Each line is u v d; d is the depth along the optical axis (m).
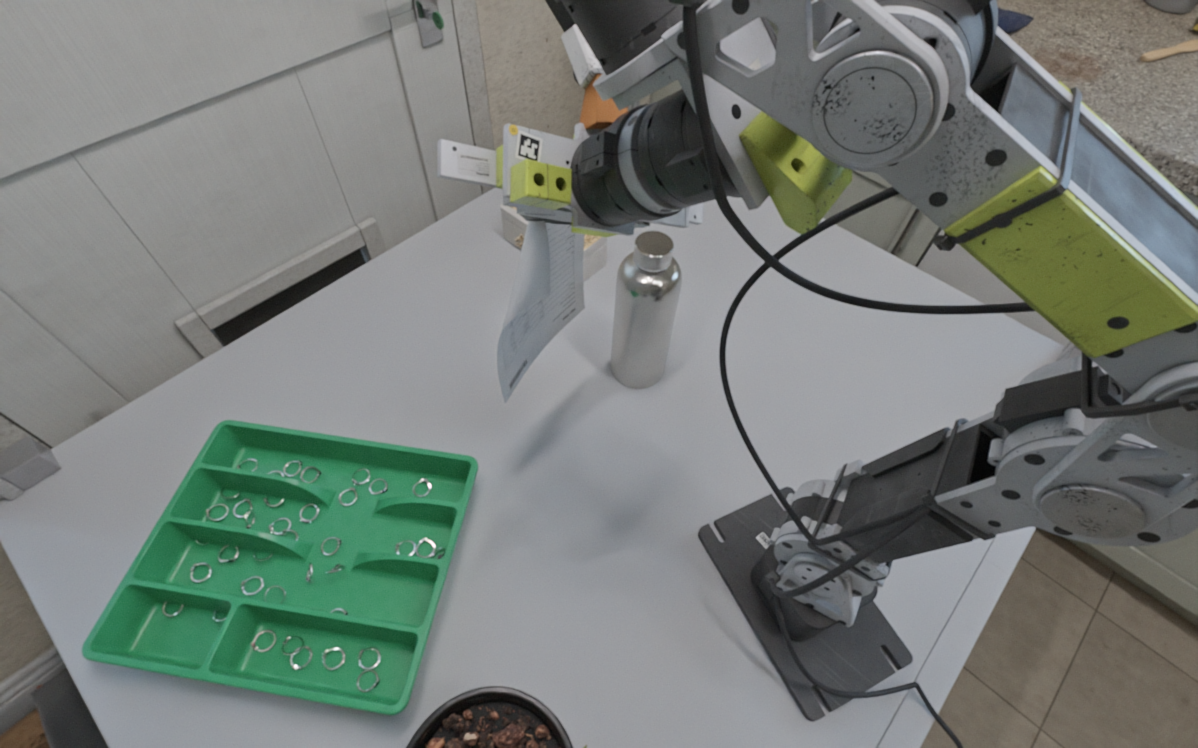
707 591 0.632
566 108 1.292
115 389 0.947
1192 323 0.221
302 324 0.827
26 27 0.631
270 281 1.014
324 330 0.822
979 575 0.652
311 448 0.693
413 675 0.538
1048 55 0.980
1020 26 1.018
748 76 0.231
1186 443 0.246
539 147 0.349
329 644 0.591
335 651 0.588
